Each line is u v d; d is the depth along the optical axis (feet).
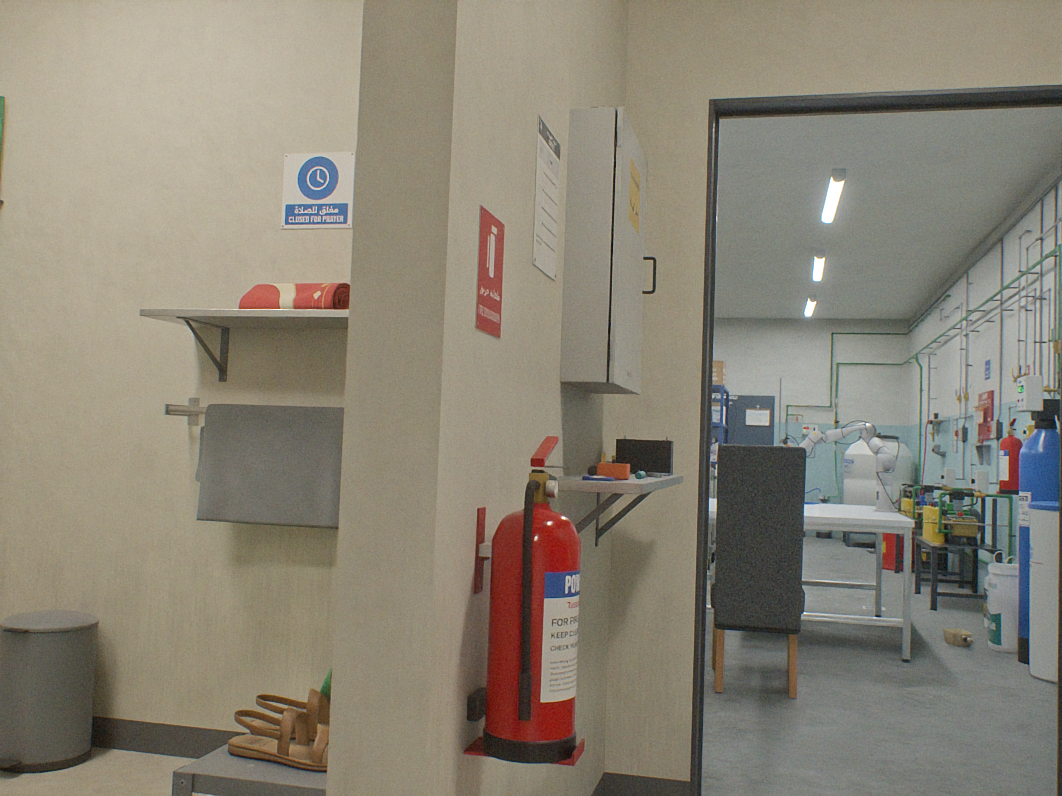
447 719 5.176
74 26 11.964
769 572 14.983
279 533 10.972
